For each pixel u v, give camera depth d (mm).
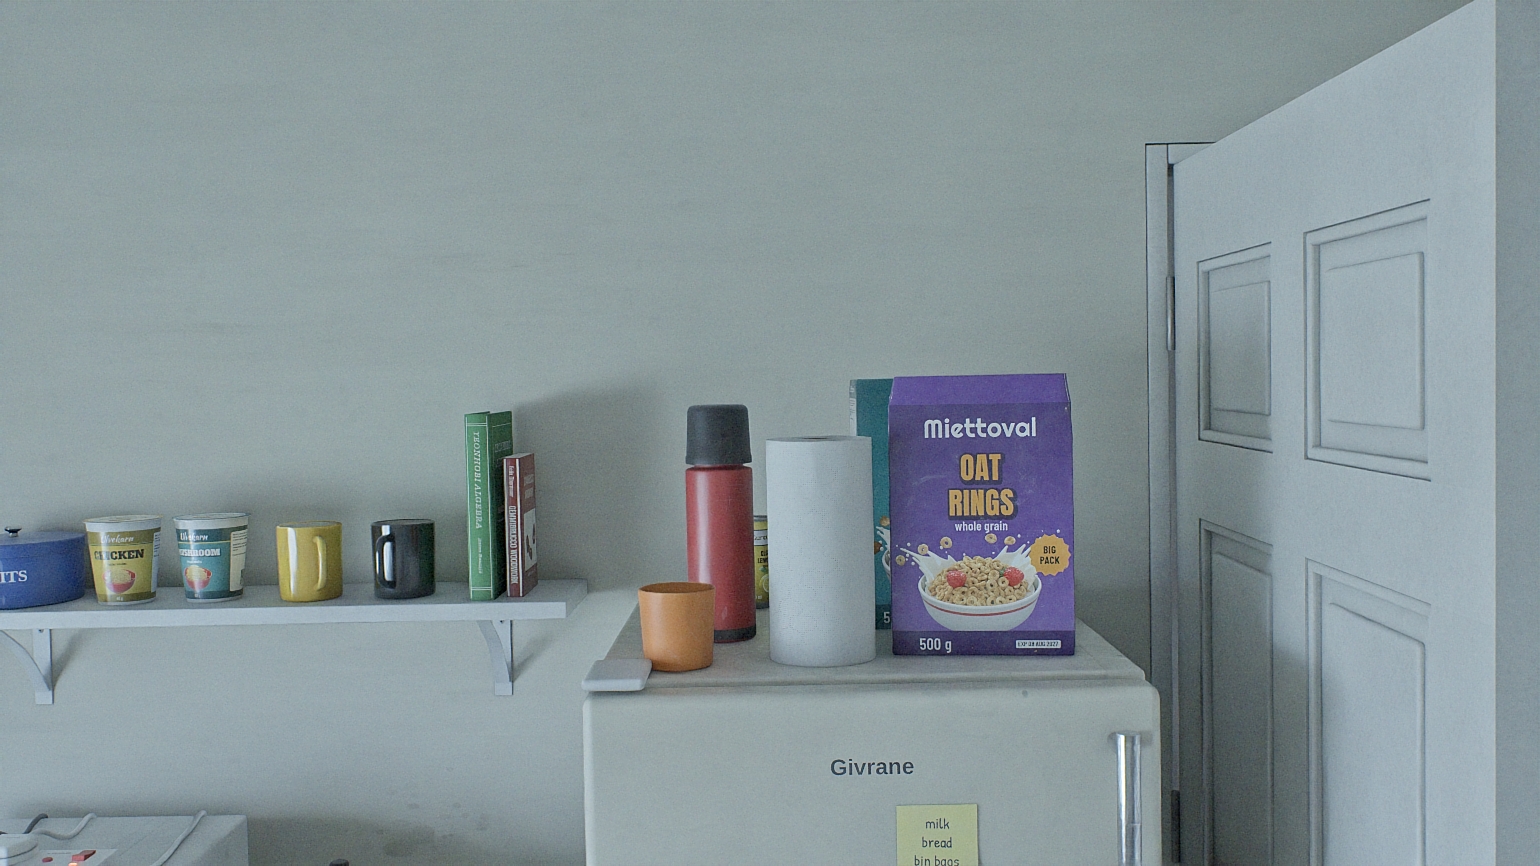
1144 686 1385
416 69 1992
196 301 2008
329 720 2031
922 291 1999
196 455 2017
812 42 1986
